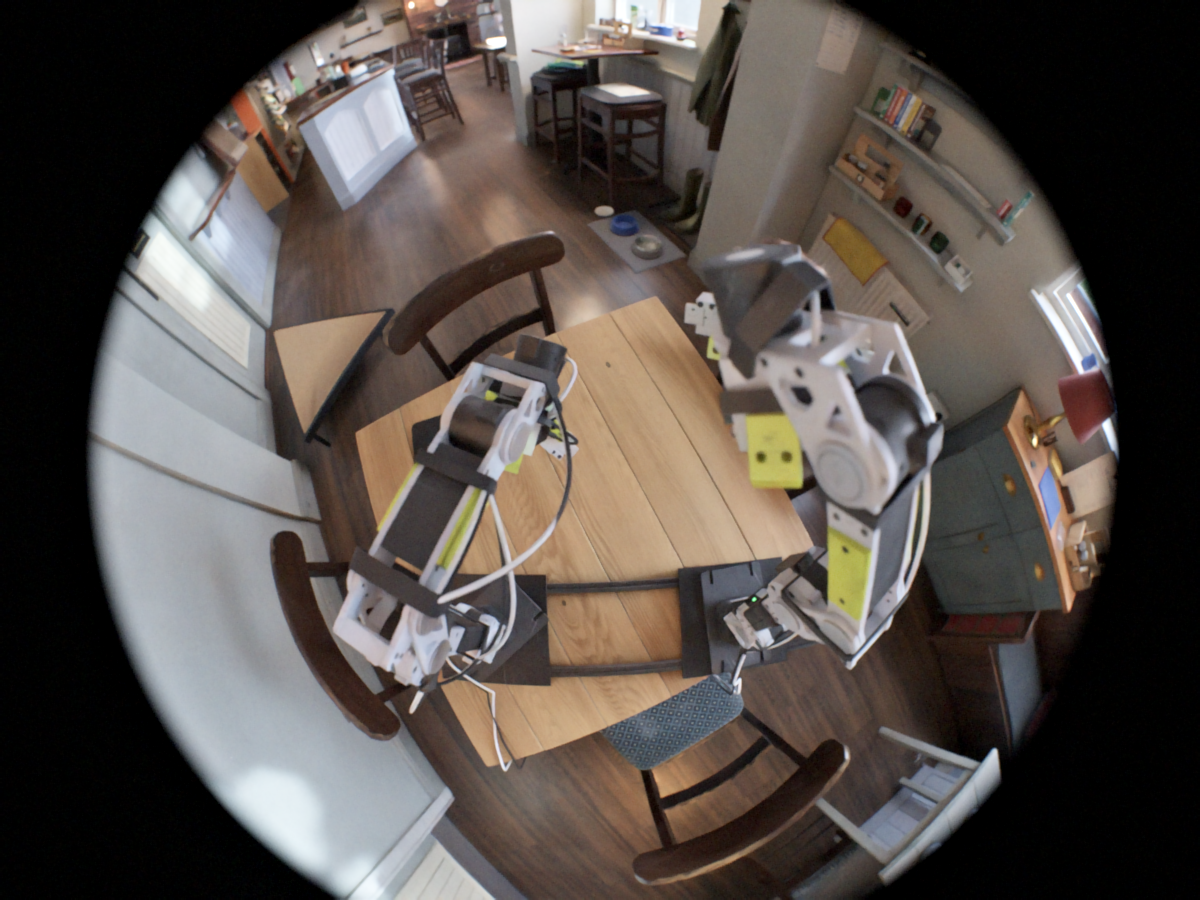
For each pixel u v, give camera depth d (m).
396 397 1.702
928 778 0.913
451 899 0.606
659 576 0.731
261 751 0.488
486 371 0.384
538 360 0.416
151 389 0.574
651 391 0.857
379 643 0.246
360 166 2.175
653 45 1.305
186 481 0.708
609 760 1.203
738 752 1.196
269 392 1.724
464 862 0.859
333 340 1.591
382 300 1.916
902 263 1.131
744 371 0.217
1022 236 0.517
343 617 0.248
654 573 0.733
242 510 0.985
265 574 0.972
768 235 1.472
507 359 0.401
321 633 0.608
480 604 0.676
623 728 0.849
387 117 2.095
